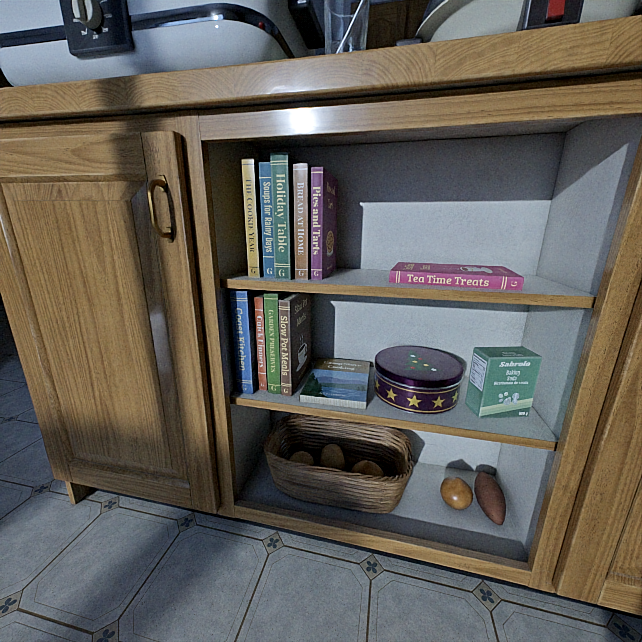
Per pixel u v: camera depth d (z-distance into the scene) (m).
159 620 0.591
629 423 0.425
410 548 0.595
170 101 0.440
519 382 0.547
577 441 0.468
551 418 0.539
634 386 0.411
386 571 0.674
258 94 0.412
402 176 0.644
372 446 0.809
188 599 0.623
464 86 0.384
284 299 0.598
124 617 0.595
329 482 0.658
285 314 0.583
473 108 0.386
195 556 0.701
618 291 0.404
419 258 0.681
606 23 0.321
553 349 0.548
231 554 0.706
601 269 0.439
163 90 0.438
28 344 0.645
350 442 0.819
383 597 0.628
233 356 0.644
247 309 0.589
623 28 0.319
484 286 0.492
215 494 0.650
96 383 0.636
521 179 0.600
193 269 0.523
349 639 0.565
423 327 0.721
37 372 0.662
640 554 0.477
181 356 0.566
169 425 0.626
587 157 0.493
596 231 0.456
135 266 0.537
